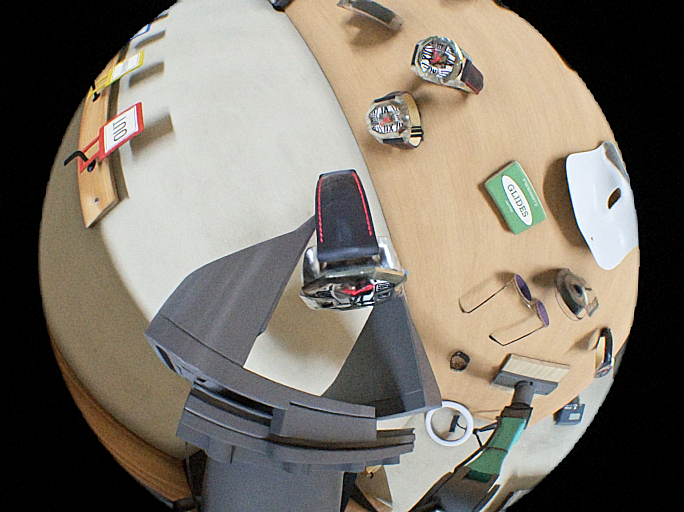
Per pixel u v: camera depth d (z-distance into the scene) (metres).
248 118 0.164
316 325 0.255
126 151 0.075
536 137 0.088
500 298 0.232
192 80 0.100
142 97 0.061
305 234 0.071
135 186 0.095
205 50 0.087
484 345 0.300
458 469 0.086
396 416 0.066
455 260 0.271
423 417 0.641
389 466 0.459
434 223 0.267
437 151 0.199
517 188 0.134
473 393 0.409
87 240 0.054
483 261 0.232
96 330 0.056
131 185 0.091
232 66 0.126
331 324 0.274
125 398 0.061
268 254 0.051
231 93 0.141
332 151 0.250
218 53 0.102
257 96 0.163
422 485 0.295
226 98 0.139
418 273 0.349
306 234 0.071
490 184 0.159
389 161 0.259
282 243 0.058
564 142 0.057
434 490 0.066
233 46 0.110
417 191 0.257
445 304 0.336
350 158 0.273
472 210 0.209
